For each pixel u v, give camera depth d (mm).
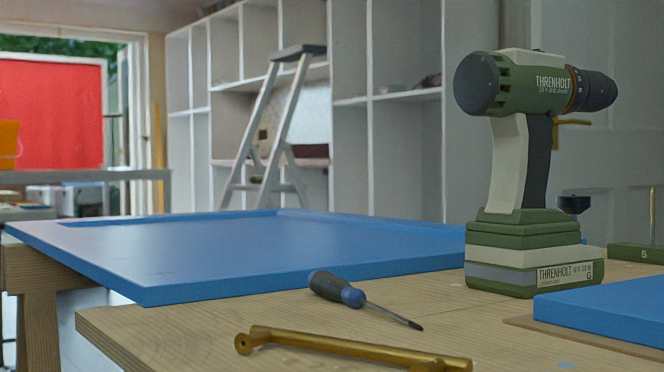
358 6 4208
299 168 4708
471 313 567
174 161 6511
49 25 6012
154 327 531
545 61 642
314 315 566
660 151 2597
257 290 659
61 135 4841
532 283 620
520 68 621
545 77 634
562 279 642
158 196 6537
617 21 2425
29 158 4724
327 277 626
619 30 2433
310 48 3119
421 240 994
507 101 619
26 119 4705
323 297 640
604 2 2401
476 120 3422
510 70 614
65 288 1089
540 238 628
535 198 651
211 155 5661
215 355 452
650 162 2562
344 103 4018
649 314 459
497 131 658
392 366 424
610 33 2413
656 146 2581
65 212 5207
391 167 3876
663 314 459
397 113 3888
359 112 4234
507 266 633
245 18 5115
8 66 4642
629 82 2496
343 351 436
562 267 642
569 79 652
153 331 518
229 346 474
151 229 1196
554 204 2262
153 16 6462
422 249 826
